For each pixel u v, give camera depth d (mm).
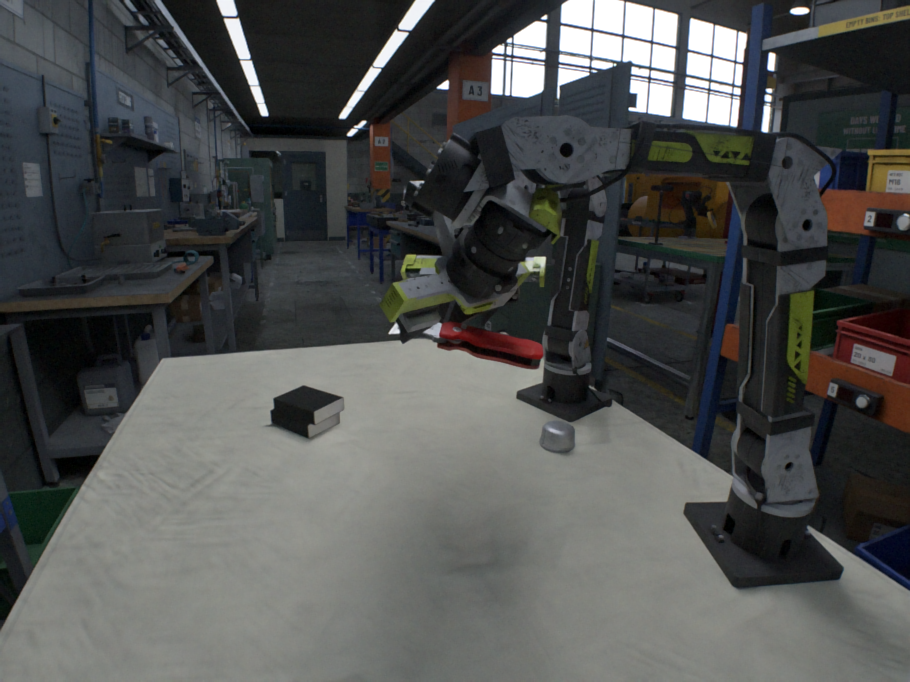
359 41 5055
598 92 2683
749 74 1219
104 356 2070
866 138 2689
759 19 1162
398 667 407
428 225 4594
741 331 510
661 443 817
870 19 898
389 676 398
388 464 739
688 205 3476
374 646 427
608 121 2584
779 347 453
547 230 425
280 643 424
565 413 895
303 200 11207
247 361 1161
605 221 2730
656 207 6391
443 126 14833
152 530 561
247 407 914
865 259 1542
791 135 394
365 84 6612
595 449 796
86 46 2332
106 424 1941
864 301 1244
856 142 2754
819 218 418
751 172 400
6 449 1565
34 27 1770
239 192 7270
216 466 711
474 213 412
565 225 892
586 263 868
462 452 780
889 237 927
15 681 347
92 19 2235
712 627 446
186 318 3620
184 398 940
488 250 428
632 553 555
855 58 1120
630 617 463
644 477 715
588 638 440
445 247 486
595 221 868
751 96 1223
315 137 10882
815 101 2996
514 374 1127
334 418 853
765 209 443
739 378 526
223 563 519
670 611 469
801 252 430
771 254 442
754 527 520
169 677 377
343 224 11648
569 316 900
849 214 1008
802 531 509
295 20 4353
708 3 16501
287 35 4799
